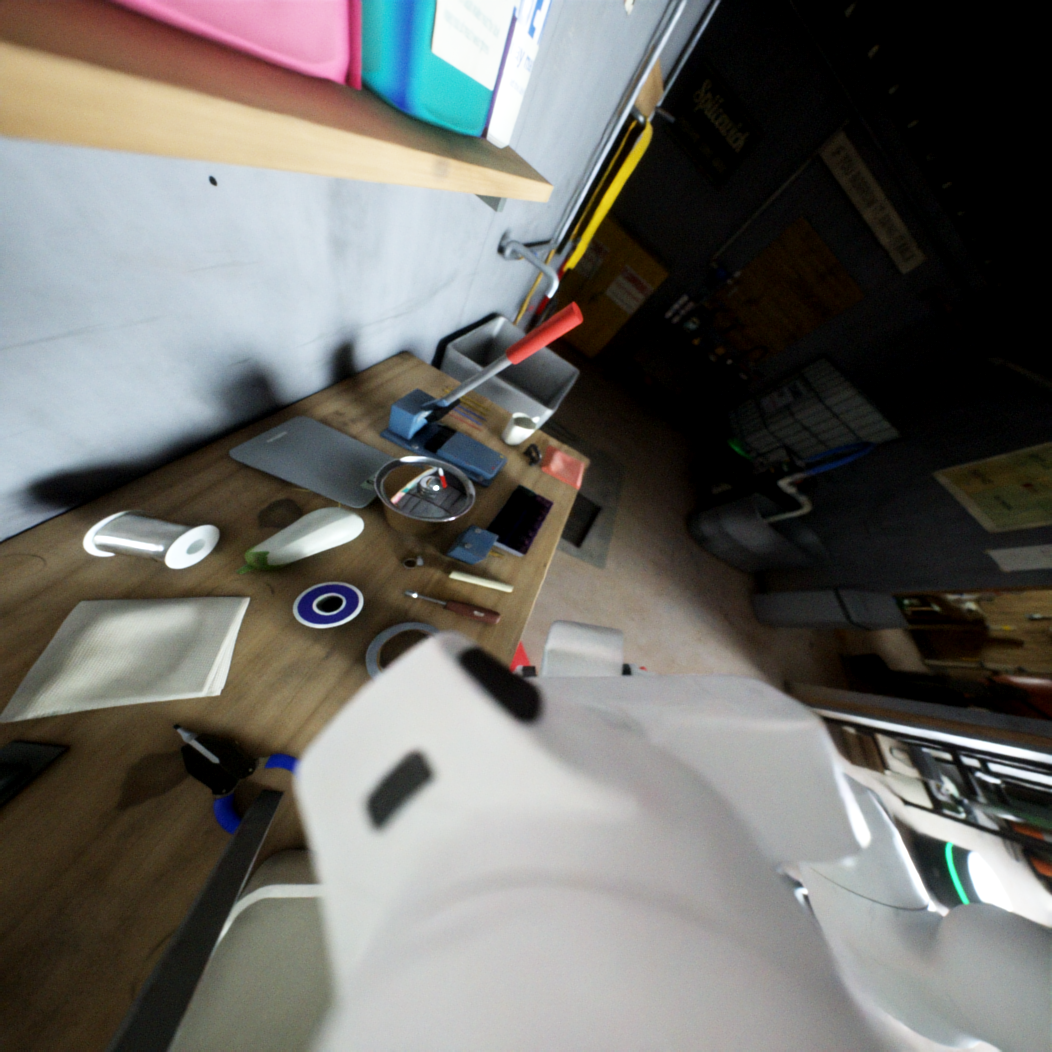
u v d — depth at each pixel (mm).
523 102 504
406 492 399
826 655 2942
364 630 415
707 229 2545
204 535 346
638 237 2701
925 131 1909
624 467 2734
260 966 258
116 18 103
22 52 77
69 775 258
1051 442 2024
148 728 290
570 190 946
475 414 747
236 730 316
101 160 202
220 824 277
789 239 2465
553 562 1770
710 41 1837
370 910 55
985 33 1449
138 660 302
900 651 4093
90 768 265
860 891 300
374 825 61
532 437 824
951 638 4408
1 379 230
